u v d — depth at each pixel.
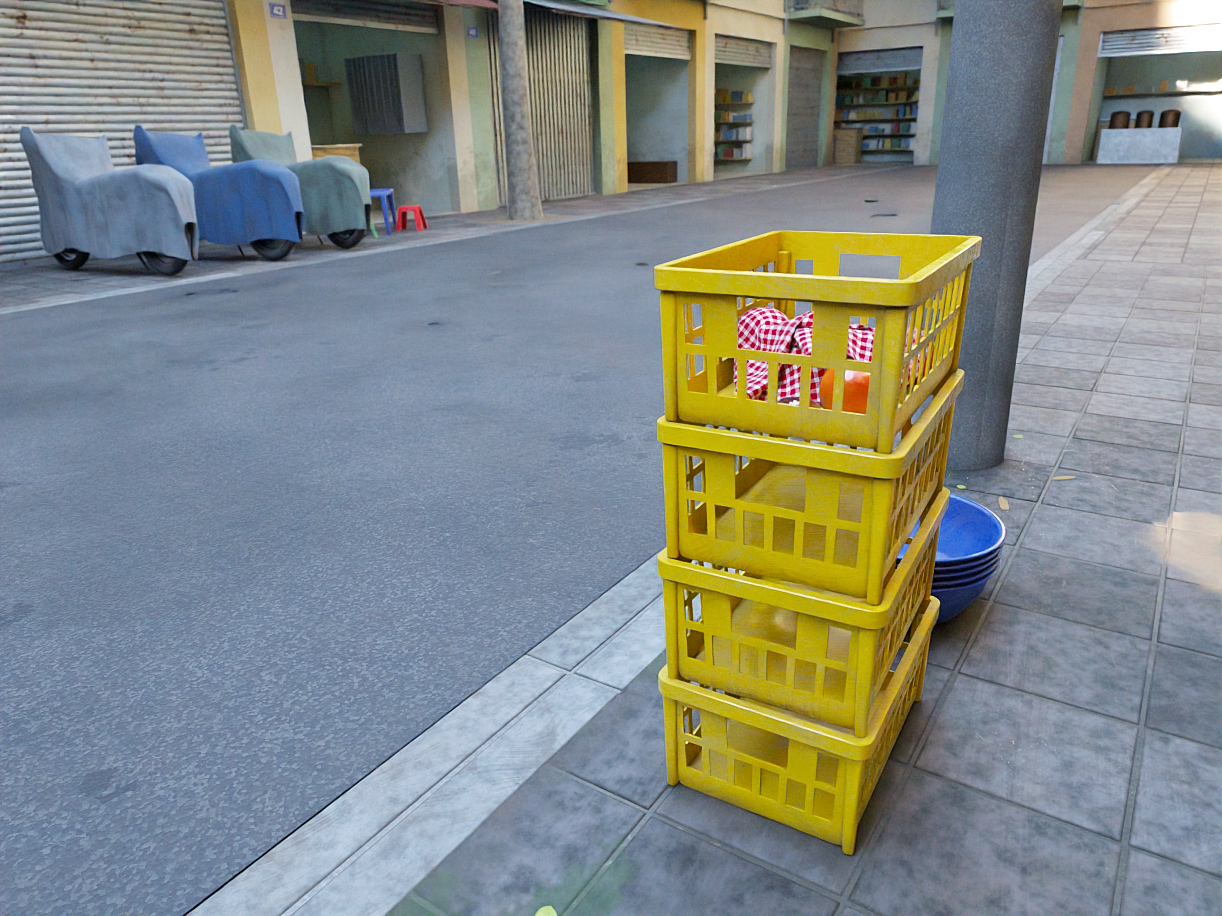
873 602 1.060
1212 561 1.961
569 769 1.383
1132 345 3.849
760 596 1.125
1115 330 4.129
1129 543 2.063
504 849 1.232
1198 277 5.411
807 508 1.067
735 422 1.087
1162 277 5.452
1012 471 2.504
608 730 1.470
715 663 1.296
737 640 1.187
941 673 1.595
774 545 1.215
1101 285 5.257
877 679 1.169
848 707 1.134
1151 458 2.570
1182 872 1.159
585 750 1.422
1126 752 1.383
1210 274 5.500
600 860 1.208
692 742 1.292
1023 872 1.168
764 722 1.188
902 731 1.446
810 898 1.138
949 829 1.242
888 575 1.478
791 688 1.170
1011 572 1.947
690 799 1.314
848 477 1.025
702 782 1.312
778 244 1.384
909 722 1.467
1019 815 1.264
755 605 1.449
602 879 1.177
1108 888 1.140
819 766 1.367
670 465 1.142
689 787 1.338
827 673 1.263
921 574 1.375
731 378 1.279
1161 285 5.194
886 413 0.974
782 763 1.376
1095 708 1.489
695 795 1.322
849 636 1.352
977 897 1.132
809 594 1.094
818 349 0.994
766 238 1.337
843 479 1.029
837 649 1.320
